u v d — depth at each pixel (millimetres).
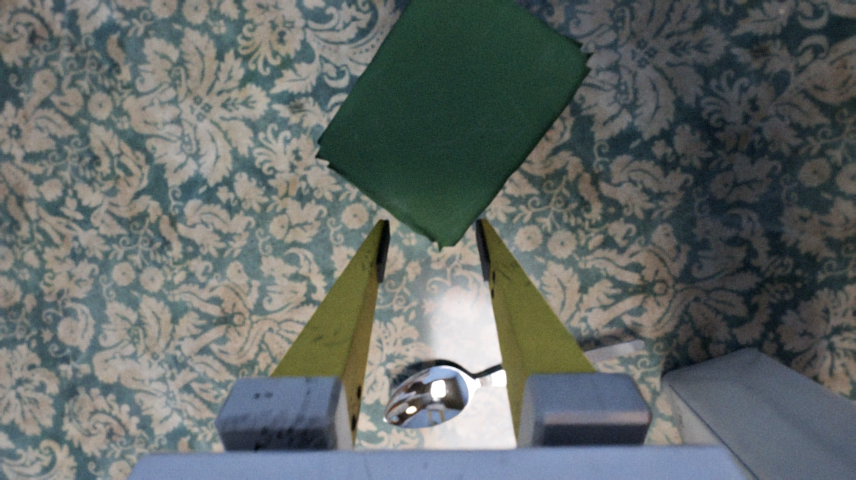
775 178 269
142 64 292
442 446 308
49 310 320
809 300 276
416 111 136
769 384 232
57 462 336
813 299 276
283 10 280
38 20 294
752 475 192
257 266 303
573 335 291
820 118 262
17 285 320
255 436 78
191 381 318
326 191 292
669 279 281
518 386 100
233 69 287
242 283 305
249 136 292
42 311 321
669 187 274
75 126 301
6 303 322
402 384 290
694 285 281
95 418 328
